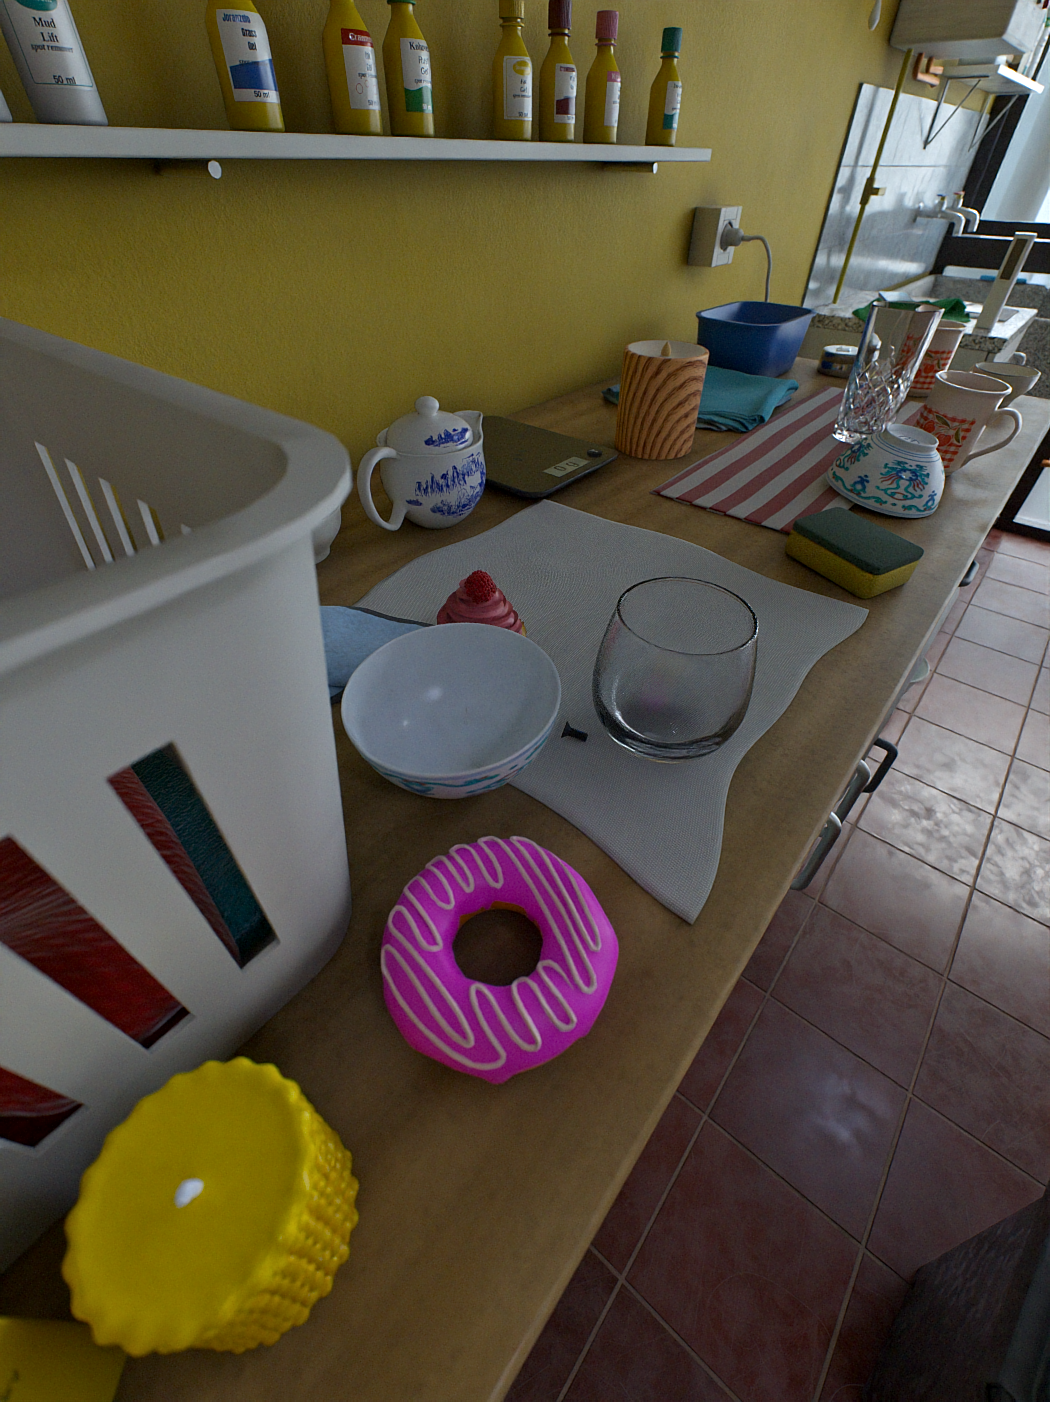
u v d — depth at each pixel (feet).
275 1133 0.558
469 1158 0.736
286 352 1.952
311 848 0.709
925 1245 2.881
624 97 2.572
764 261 4.173
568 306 2.869
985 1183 3.057
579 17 2.239
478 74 2.039
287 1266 0.533
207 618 0.442
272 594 0.482
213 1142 0.551
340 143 1.525
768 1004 3.697
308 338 1.987
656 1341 2.639
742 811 1.131
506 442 2.417
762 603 1.659
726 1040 3.543
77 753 0.415
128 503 0.826
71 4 1.288
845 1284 2.779
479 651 1.232
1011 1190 3.038
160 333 1.668
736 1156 3.132
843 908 4.177
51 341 0.813
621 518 2.048
